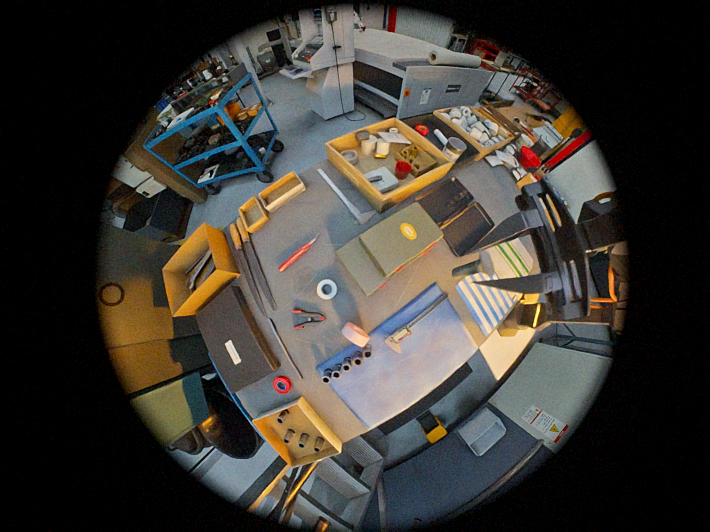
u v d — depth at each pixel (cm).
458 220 45.3
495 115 58.4
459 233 44.4
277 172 150.3
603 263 104.7
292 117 173.3
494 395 95.3
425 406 106.2
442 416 104.7
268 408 34.6
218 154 127.4
